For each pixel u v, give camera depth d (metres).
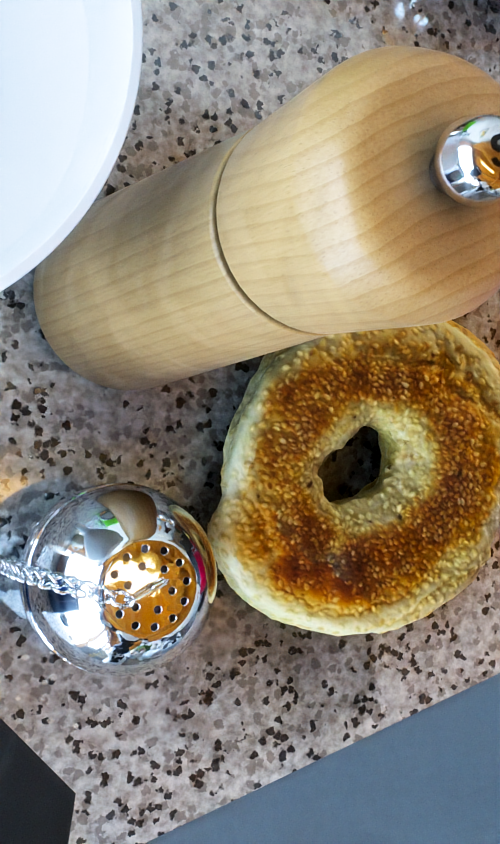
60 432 0.330
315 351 0.335
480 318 0.391
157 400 0.342
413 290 0.187
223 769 0.348
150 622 0.284
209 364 0.275
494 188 0.175
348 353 0.338
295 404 0.333
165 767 0.340
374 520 0.343
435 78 0.187
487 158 0.174
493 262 0.191
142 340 0.274
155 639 0.285
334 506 0.343
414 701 0.376
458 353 0.349
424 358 0.344
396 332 0.342
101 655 0.285
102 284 0.275
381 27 0.378
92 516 0.287
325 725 0.362
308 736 0.360
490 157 0.174
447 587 0.350
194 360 0.272
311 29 0.368
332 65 0.370
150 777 0.338
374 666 0.370
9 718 0.321
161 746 0.340
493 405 0.353
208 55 0.352
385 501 0.346
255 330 0.234
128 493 0.295
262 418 0.331
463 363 0.350
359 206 0.181
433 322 0.197
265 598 0.331
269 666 0.355
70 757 0.328
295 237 0.190
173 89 0.347
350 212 0.181
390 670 0.373
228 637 0.349
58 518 0.293
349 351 0.338
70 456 0.331
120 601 0.281
